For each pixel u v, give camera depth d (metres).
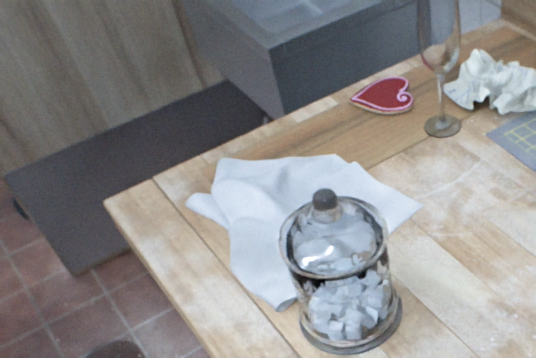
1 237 2.258
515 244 0.843
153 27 1.785
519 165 0.939
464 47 1.134
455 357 0.740
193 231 0.891
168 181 0.958
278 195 0.878
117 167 1.968
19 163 1.789
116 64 1.785
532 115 1.004
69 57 1.703
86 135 1.853
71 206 1.954
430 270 0.823
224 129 2.112
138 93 1.871
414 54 1.484
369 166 0.950
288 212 0.845
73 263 2.075
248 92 1.480
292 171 0.923
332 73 1.379
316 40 1.307
